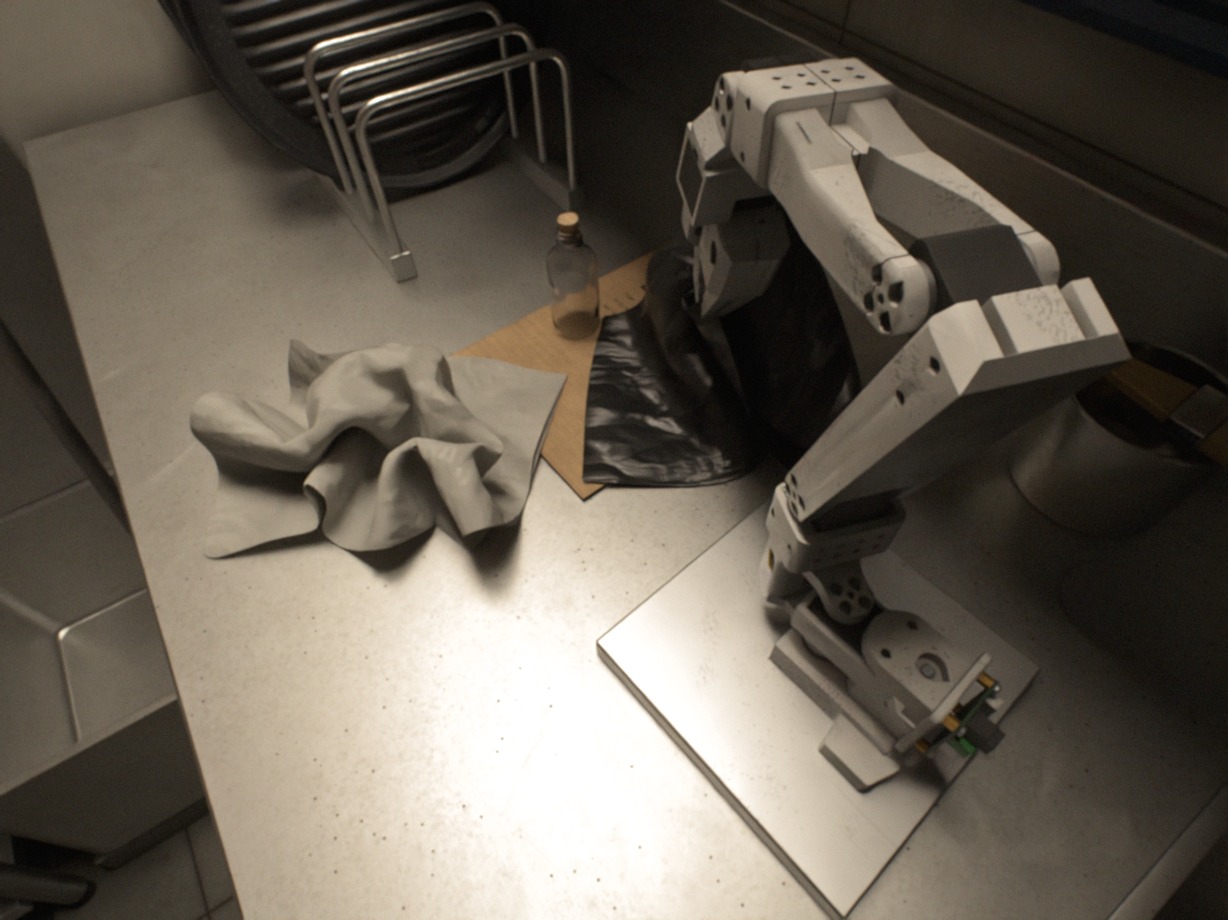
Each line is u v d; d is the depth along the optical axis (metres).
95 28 0.754
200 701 0.390
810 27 0.598
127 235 0.660
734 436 0.475
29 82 0.753
